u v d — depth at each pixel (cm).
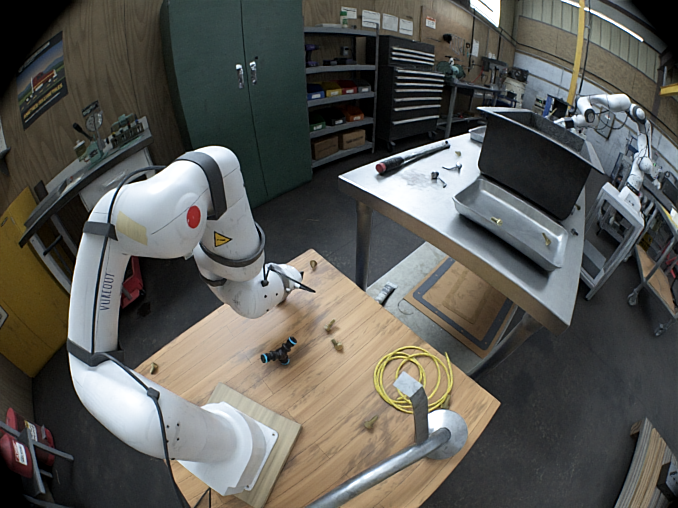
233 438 28.1
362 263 80.2
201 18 66.2
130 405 13.6
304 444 37.2
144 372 42.6
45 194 63.7
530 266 40.2
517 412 89.3
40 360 74.0
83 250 16.0
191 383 42.8
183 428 17.6
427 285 104.3
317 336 51.5
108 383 14.3
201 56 86.0
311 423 39.8
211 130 124.7
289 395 43.2
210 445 22.0
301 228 171.6
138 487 56.6
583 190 70.5
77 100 57.1
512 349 48.9
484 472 73.4
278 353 43.5
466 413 40.0
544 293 36.0
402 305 98.6
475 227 47.0
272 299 41.8
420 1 172.2
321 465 34.7
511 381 100.1
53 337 85.6
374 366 47.3
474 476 73.0
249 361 47.3
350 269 147.1
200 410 23.9
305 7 125.5
